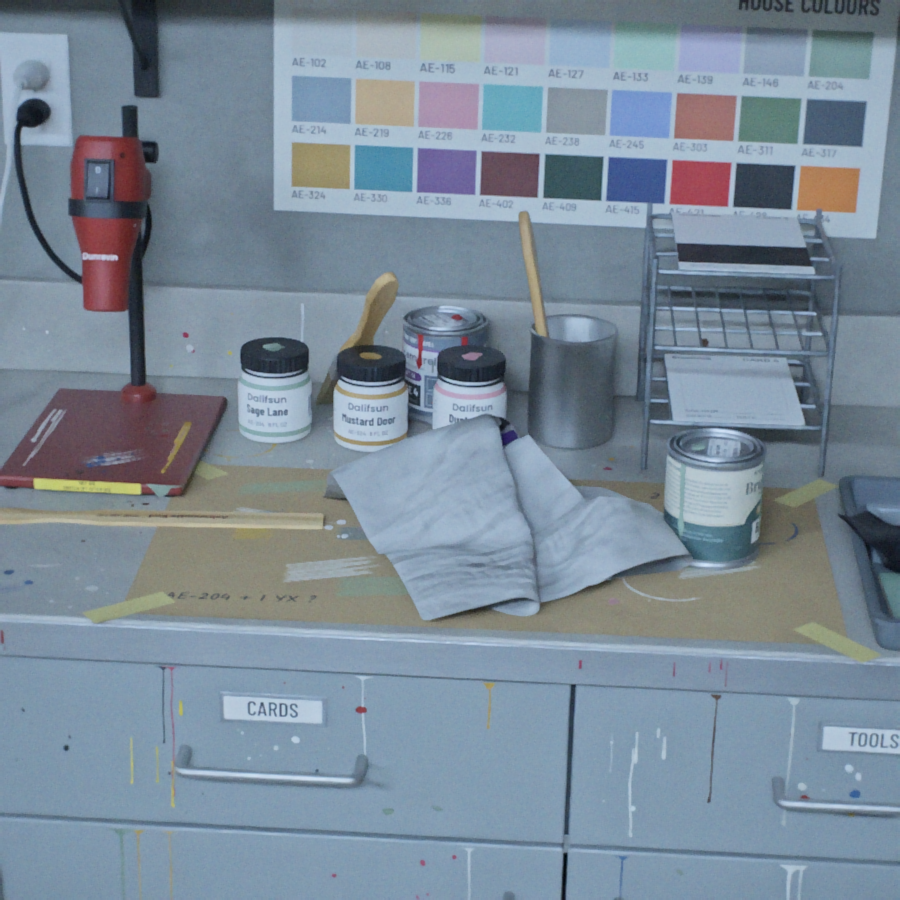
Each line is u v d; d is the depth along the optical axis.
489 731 1.868
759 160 2.269
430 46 2.248
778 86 2.240
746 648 1.816
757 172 2.274
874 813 1.826
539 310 2.196
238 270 2.351
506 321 2.331
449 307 2.299
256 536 2.000
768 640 1.829
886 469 2.181
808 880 1.901
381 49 2.253
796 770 1.862
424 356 2.243
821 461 2.145
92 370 2.383
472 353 2.200
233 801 1.910
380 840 1.914
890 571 1.951
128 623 1.840
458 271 2.336
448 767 1.883
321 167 2.302
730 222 2.229
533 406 2.220
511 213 2.307
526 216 2.167
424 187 2.303
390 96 2.270
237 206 2.326
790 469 2.176
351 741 1.880
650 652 1.816
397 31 2.245
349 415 2.179
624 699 1.848
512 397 2.345
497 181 2.295
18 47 2.274
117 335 2.366
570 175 2.288
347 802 1.902
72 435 2.175
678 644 1.820
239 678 1.865
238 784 1.903
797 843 1.888
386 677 1.856
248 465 2.156
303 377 2.203
